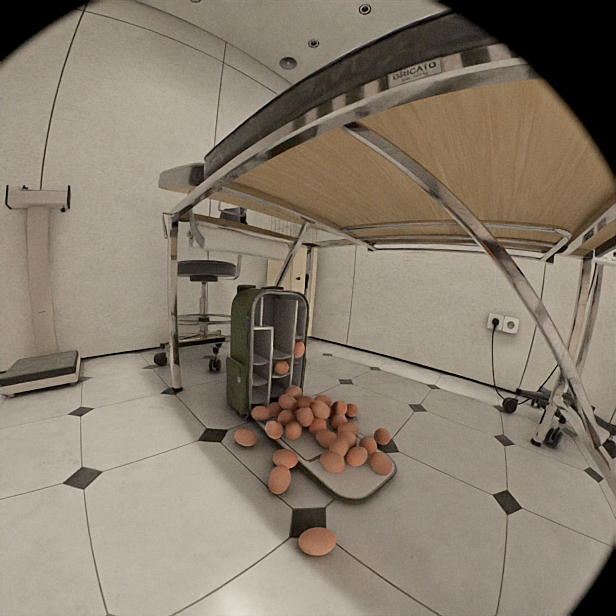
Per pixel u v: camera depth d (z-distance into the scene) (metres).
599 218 0.154
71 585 0.186
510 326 0.835
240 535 0.319
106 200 0.948
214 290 1.543
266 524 0.343
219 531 0.323
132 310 1.225
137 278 1.194
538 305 0.196
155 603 0.199
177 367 0.801
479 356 1.001
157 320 1.342
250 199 0.517
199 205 1.294
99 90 0.665
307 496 0.405
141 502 0.357
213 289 1.536
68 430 0.519
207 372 1.040
